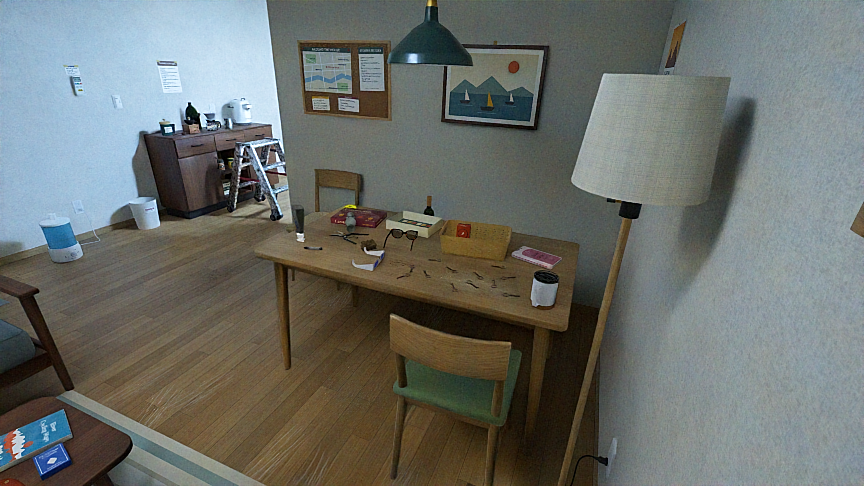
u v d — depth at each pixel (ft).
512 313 4.610
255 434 5.695
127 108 12.139
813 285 1.431
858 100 1.381
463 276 5.408
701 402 2.230
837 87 1.519
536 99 7.616
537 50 7.305
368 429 5.835
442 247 6.038
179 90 13.527
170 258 10.736
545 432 5.886
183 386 6.497
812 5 1.841
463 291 5.037
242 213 14.178
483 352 3.786
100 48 11.219
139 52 12.168
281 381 6.670
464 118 8.280
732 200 2.352
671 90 2.146
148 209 12.346
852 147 1.364
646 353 3.740
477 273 5.503
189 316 8.301
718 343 2.155
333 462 5.329
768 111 2.094
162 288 9.296
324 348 7.490
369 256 5.894
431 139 8.790
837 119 1.480
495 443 4.447
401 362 4.437
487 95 7.934
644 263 4.704
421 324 8.300
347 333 7.938
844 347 1.220
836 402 1.209
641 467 3.168
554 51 7.258
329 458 5.381
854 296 1.219
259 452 5.432
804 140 1.682
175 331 7.822
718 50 3.290
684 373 2.598
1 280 5.797
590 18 6.868
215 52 14.513
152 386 6.476
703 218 2.828
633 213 2.715
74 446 3.917
